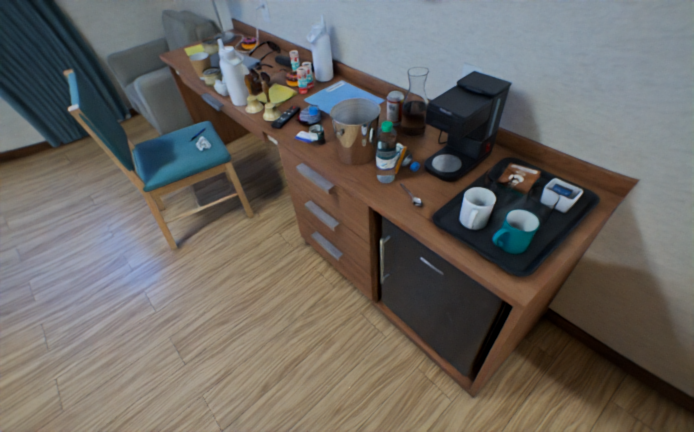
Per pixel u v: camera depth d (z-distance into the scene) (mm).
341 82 1765
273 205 2309
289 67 1940
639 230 1138
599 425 1365
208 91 1872
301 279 1899
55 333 1827
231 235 2163
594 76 1006
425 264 1189
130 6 2882
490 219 1078
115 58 2682
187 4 2865
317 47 1675
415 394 1471
